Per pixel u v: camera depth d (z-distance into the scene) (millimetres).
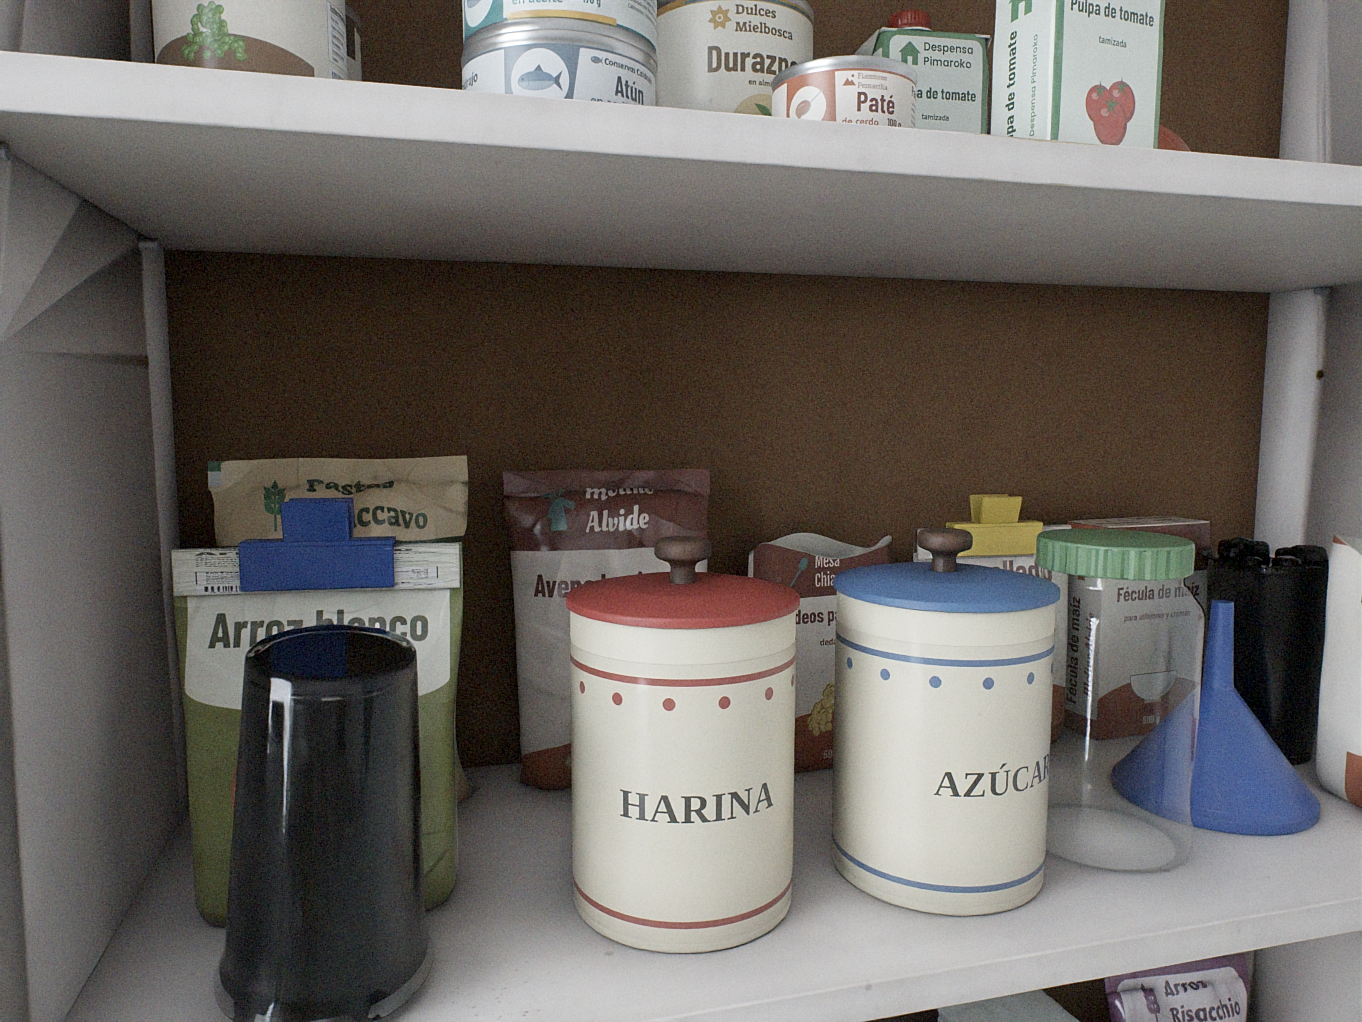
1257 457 800
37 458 374
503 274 623
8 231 353
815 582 629
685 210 448
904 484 716
